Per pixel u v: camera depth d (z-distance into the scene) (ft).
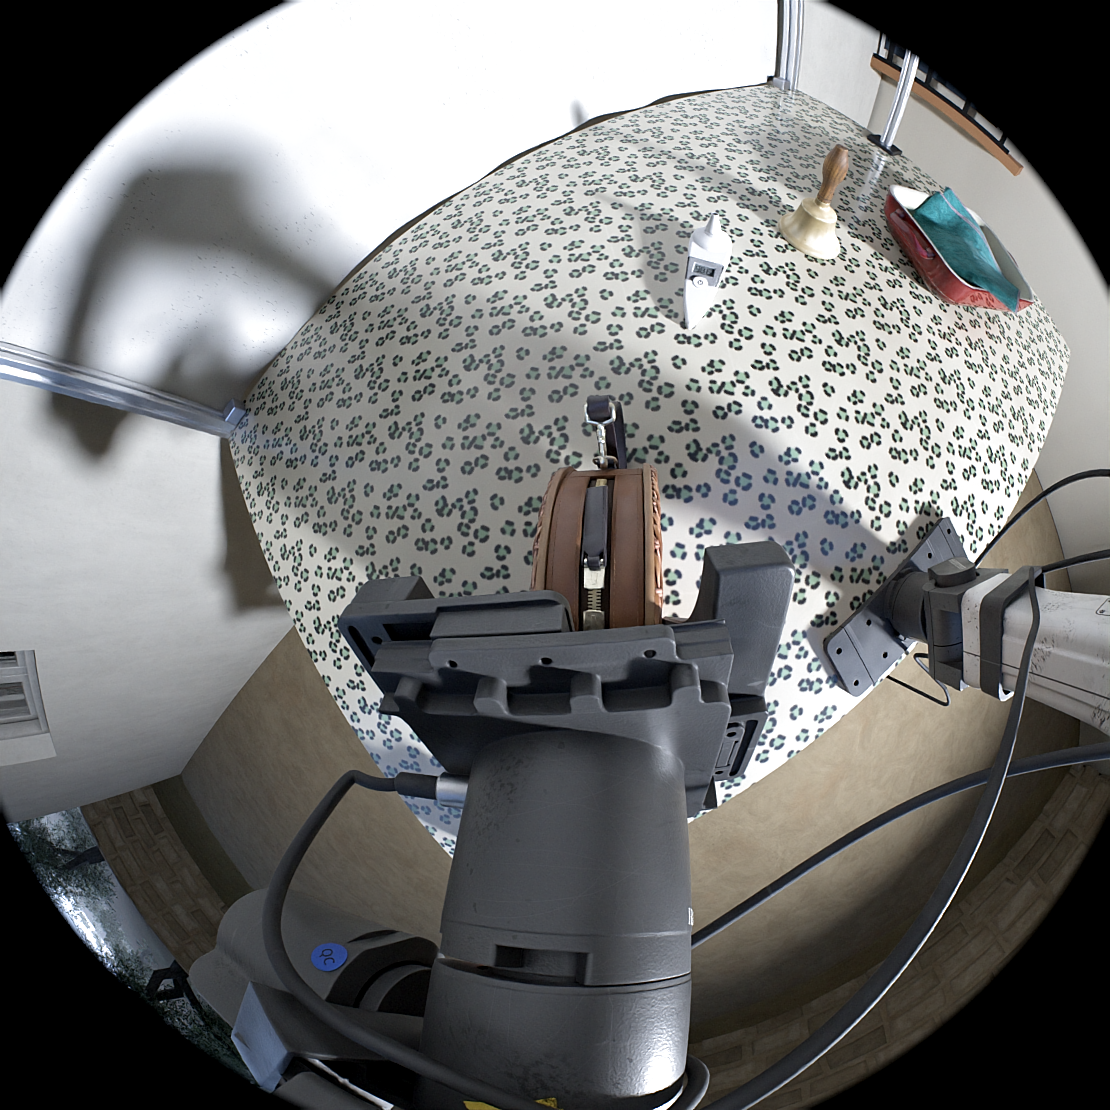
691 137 1.134
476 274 1.317
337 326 1.464
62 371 0.503
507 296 1.283
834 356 1.031
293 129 0.616
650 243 1.175
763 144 1.052
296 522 1.453
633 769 0.256
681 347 1.148
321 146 0.778
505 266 1.292
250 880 5.330
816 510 1.048
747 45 0.649
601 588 0.615
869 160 0.898
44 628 1.090
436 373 1.329
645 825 0.223
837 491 1.032
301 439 1.468
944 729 2.870
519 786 0.248
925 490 0.949
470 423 1.290
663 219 1.165
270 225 0.959
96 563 1.441
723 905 3.359
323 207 1.067
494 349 1.283
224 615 3.265
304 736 4.665
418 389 1.342
